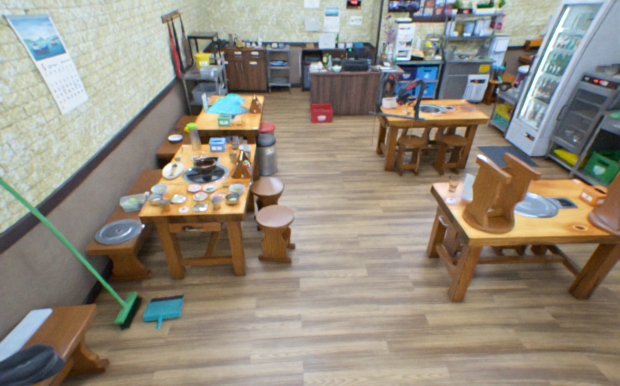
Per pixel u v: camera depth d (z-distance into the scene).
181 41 5.128
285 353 2.369
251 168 3.009
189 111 5.369
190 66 5.330
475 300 2.784
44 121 2.292
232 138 3.872
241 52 6.882
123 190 3.227
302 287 2.854
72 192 2.510
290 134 5.562
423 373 2.275
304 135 5.539
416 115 4.081
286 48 6.946
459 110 4.407
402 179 4.391
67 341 1.953
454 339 2.487
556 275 3.039
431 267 3.080
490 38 6.711
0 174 1.984
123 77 3.320
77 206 2.559
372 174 4.492
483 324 2.599
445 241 3.290
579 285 2.790
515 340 2.497
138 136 3.574
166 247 2.712
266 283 2.886
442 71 6.578
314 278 2.939
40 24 2.360
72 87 2.560
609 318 2.701
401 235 3.446
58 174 2.380
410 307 2.709
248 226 3.528
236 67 7.029
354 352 2.384
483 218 2.324
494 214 2.429
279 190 3.286
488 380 2.253
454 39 6.836
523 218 2.486
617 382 2.321
